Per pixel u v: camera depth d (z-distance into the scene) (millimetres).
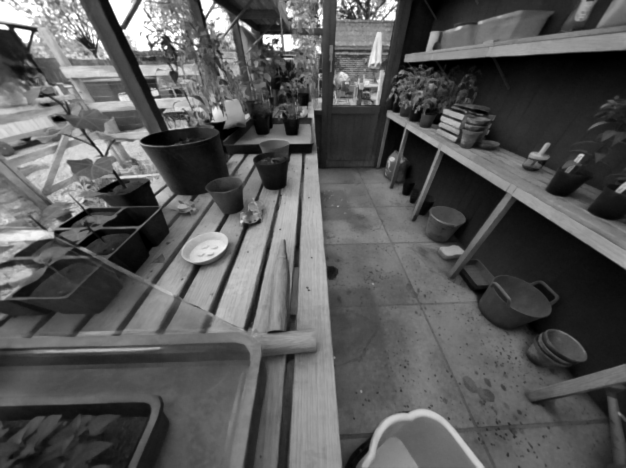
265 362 255
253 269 373
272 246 421
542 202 827
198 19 1001
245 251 409
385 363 1021
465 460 510
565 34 791
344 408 885
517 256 1245
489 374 982
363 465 485
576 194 837
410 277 1442
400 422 556
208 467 177
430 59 1702
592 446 787
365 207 2168
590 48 720
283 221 489
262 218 499
